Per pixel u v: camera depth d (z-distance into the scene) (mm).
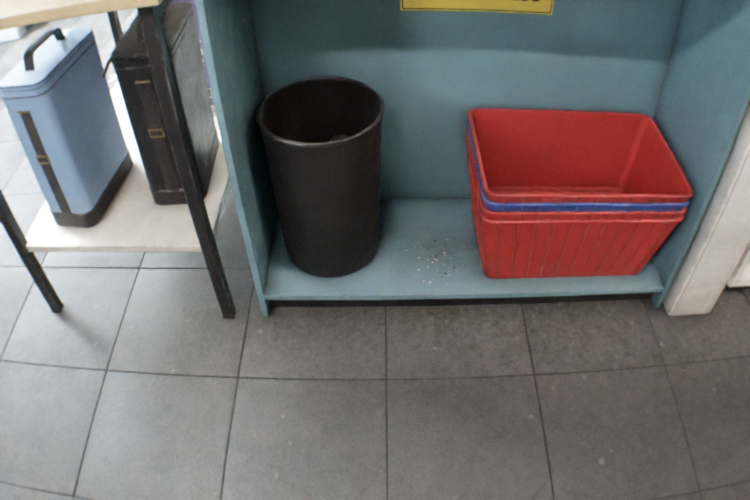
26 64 951
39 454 1016
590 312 1268
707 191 1020
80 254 1421
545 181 1345
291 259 1281
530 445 1046
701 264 1126
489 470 1014
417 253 1307
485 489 987
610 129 1260
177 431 1075
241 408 1116
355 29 1123
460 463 1027
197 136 1172
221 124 926
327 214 1120
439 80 1204
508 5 1079
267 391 1145
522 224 1095
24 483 965
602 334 1223
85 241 1145
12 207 1564
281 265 1287
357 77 1201
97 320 1268
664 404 1087
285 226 1200
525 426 1076
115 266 1390
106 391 1134
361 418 1101
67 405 1104
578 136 1273
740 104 881
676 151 1146
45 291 1228
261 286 1207
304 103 1189
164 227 1171
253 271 1173
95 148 1140
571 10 1080
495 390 1137
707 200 1032
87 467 1005
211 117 1293
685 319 1239
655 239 1134
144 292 1330
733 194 988
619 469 995
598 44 1130
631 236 1121
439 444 1057
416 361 1193
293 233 1189
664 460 997
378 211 1228
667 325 1230
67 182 1080
